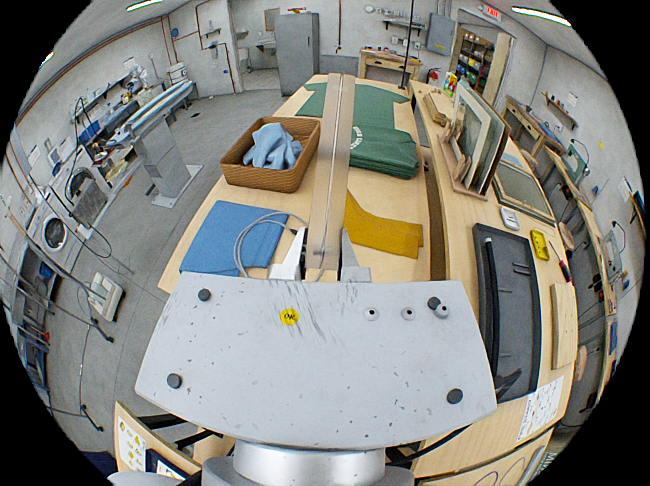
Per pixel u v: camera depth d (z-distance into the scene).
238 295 0.084
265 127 0.701
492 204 0.599
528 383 0.258
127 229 1.668
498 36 1.496
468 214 0.572
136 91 2.202
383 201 0.702
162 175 1.600
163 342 0.062
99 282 1.090
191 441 0.433
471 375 0.052
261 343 0.068
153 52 2.046
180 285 0.086
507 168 0.729
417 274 0.557
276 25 2.015
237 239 0.600
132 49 1.537
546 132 1.318
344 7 1.823
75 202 0.755
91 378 0.724
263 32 3.591
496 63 1.934
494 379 0.062
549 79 1.091
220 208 0.671
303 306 0.081
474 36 2.607
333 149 0.135
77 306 1.102
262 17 3.195
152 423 0.322
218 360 0.061
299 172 0.702
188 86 1.494
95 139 1.767
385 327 0.073
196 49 2.575
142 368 0.051
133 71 1.791
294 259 0.118
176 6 1.462
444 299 0.080
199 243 0.597
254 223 0.624
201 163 2.161
